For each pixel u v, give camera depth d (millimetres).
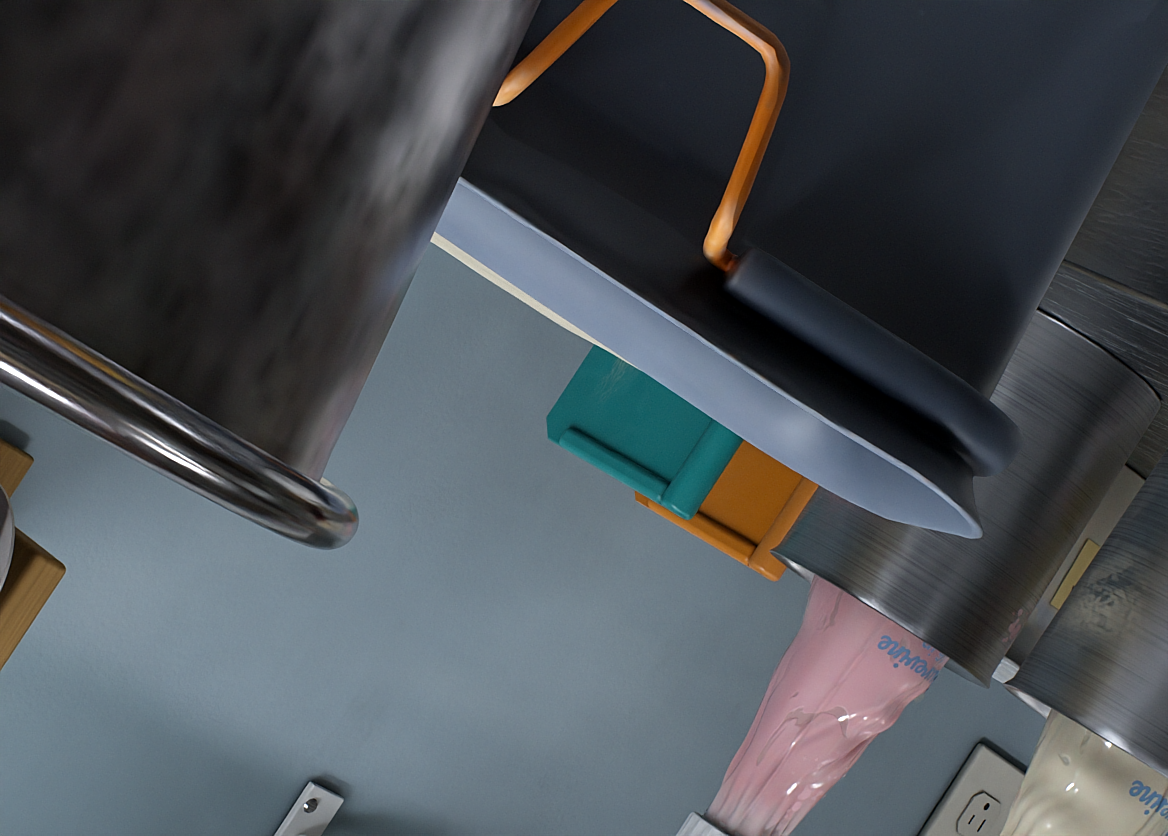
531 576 1384
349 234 266
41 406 229
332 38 249
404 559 1326
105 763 1260
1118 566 1030
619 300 644
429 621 1352
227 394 257
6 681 1208
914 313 543
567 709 1438
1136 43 552
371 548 1310
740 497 1274
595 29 534
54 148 226
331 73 251
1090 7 551
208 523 1244
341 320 274
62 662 1223
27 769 1233
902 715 1618
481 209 640
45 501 1184
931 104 548
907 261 544
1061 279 1034
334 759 1348
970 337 546
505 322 1308
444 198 296
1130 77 552
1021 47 550
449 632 1363
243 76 241
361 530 1302
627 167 534
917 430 537
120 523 1213
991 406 538
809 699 1128
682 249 533
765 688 1531
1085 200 554
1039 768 1037
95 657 1233
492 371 1315
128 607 1234
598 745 1463
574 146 532
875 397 536
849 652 1122
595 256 522
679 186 536
